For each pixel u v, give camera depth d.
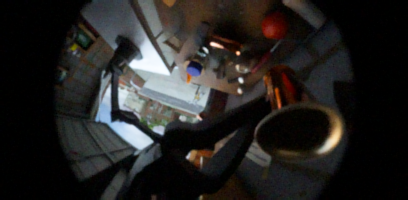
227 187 0.165
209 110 0.953
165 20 0.185
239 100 0.546
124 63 0.329
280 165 0.111
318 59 0.073
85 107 0.750
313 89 0.088
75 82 0.489
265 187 0.109
